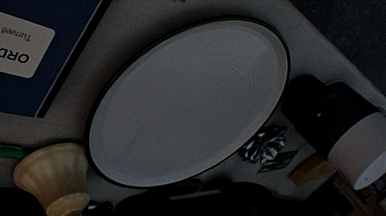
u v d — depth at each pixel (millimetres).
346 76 565
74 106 333
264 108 488
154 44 306
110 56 315
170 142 435
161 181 476
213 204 133
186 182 520
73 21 261
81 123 352
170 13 315
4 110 282
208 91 404
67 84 312
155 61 333
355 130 486
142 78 339
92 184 428
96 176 422
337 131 501
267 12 376
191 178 541
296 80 487
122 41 310
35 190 335
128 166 425
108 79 331
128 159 416
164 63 340
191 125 433
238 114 468
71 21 260
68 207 328
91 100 338
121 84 331
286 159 671
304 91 469
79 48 279
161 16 313
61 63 280
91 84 325
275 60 425
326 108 482
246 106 464
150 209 128
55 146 340
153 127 399
